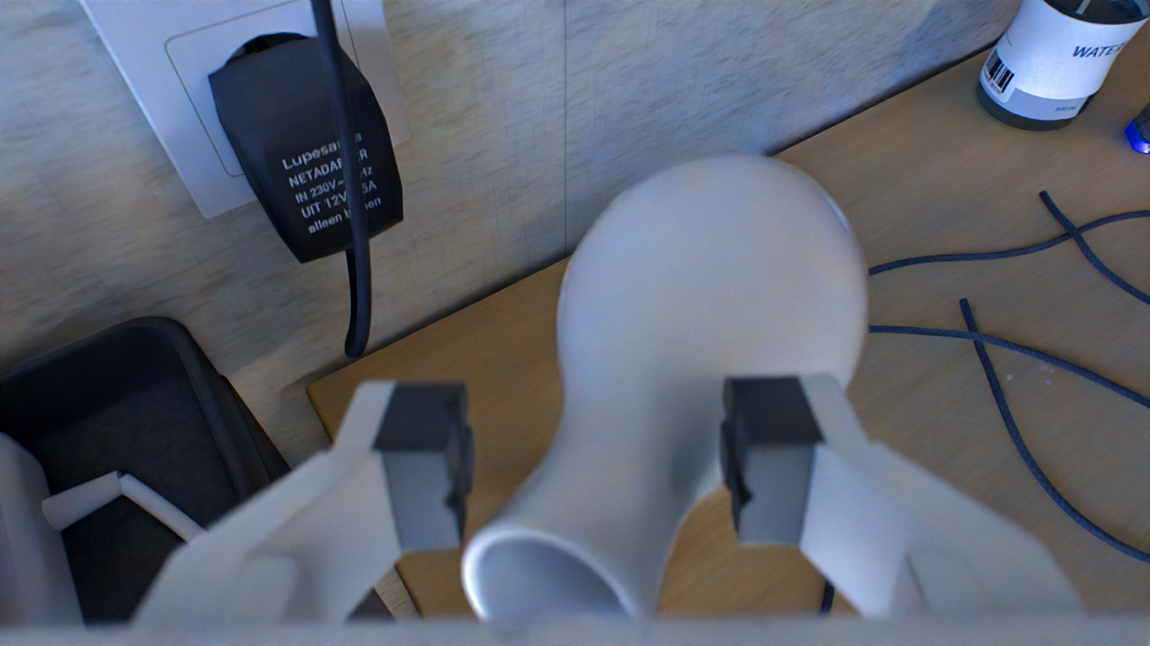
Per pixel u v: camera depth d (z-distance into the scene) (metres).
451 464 0.097
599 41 0.333
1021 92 0.457
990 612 0.069
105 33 0.214
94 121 0.237
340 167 0.244
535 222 0.398
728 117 0.431
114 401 0.293
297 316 0.348
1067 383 0.370
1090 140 0.473
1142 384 0.370
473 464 0.114
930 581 0.072
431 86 0.299
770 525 0.099
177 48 0.227
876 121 0.483
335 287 0.348
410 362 0.373
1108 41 0.421
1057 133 0.477
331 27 0.136
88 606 0.250
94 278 0.276
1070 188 0.448
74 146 0.239
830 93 0.476
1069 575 0.315
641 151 0.407
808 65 0.440
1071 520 0.329
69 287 0.273
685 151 0.430
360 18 0.253
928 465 0.344
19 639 0.062
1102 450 0.349
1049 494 0.333
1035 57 0.442
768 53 0.410
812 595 0.309
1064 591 0.071
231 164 0.264
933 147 0.469
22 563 0.222
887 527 0.084
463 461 0.108
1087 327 0.389
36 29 0.212
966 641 0.059
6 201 0.240
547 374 0.370
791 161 0.460
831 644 0.059
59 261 0.264
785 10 0.392
